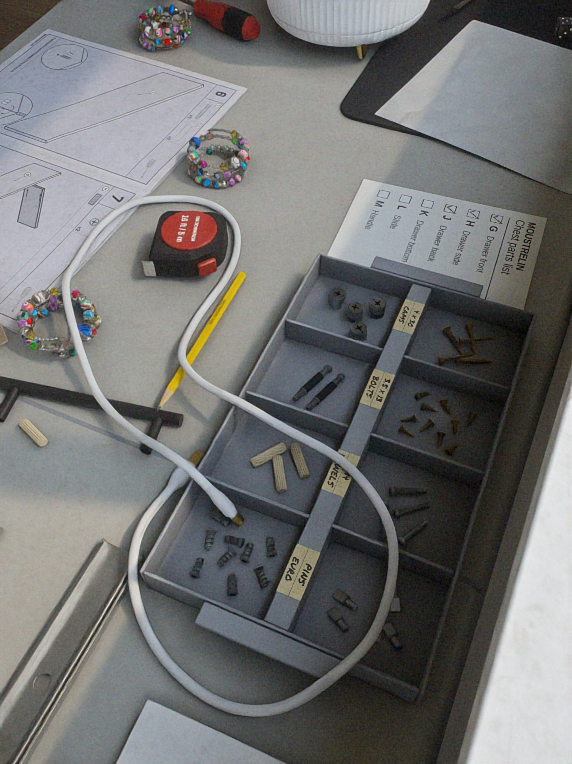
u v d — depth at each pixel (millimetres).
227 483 559
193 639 495
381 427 585
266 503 526
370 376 615
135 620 504
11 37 2339
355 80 875
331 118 833
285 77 882
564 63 872
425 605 501
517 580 248
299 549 501
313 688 443
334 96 857
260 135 818
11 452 585
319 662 456
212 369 628
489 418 588
